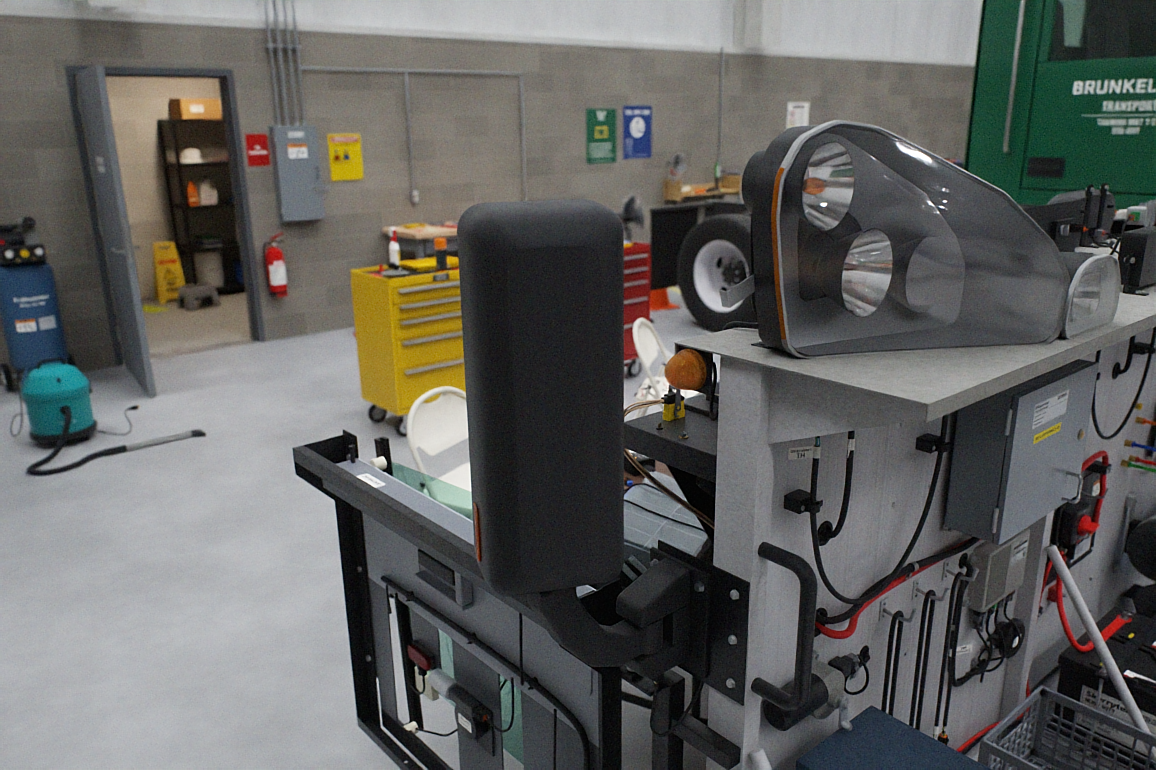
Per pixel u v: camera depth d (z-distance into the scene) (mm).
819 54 11555
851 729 1578
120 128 9032
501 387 1110
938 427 1732
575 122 9242
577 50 9060
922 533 1787
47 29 6136
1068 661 2218
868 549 1657
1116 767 2162
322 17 7458
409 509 1815
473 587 1920
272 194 7379
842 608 1641
